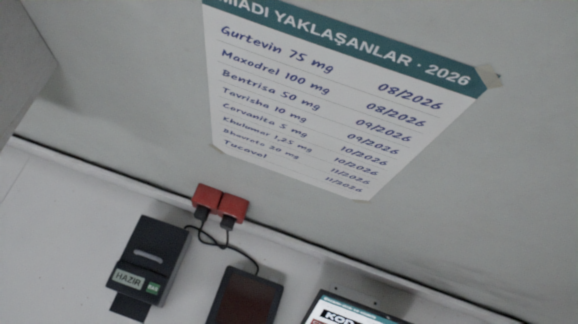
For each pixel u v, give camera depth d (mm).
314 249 1127
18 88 626
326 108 551
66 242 1139
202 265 1152
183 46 538
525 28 353
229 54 517
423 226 798
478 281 978
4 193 1169
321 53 460
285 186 854
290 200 919
